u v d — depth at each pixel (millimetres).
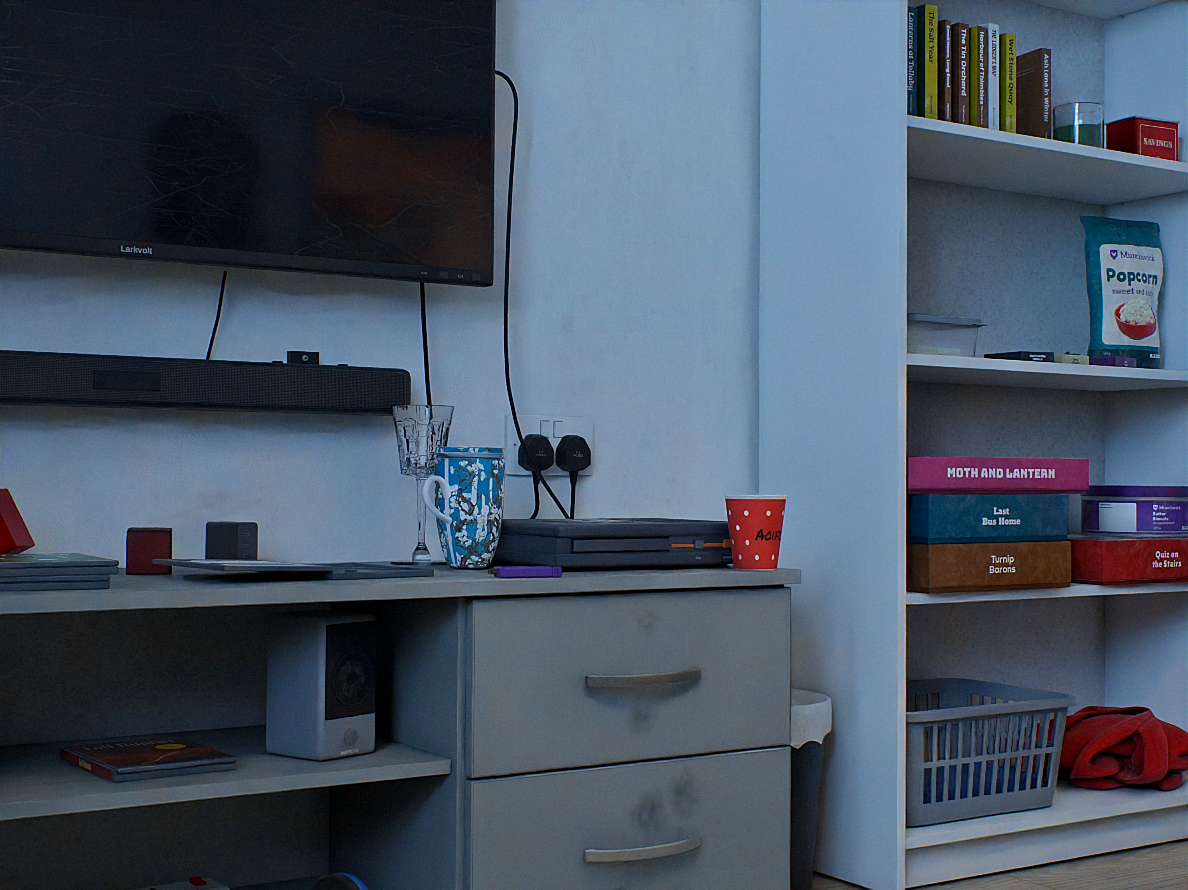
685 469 2448
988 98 2456
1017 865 2392
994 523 2327
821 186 2384
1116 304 2685
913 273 2661
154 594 1583
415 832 1876
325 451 2131
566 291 2338
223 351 2058
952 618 2697
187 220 1928
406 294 2199
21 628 1884
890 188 2259
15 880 1876
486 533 1968
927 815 2302
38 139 1835
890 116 2261
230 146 1958
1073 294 2870
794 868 2231
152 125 1907
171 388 1945
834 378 2351
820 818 2360
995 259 2765
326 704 1776
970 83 2448
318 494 2125
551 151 2328
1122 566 2478
